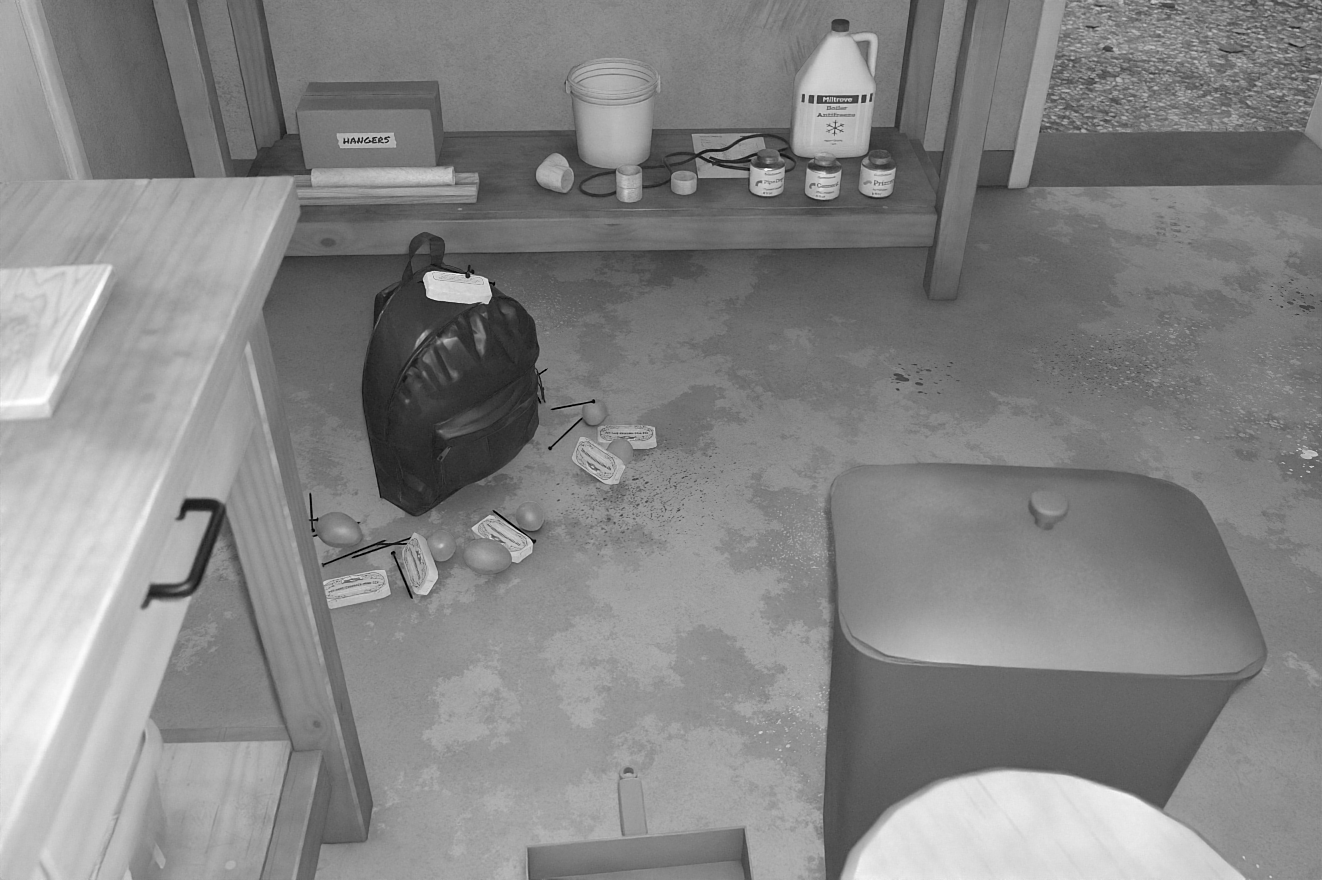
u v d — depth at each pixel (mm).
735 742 1735
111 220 1071
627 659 1858
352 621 1918
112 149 2386
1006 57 2934
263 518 1250
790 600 1959
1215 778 1688
